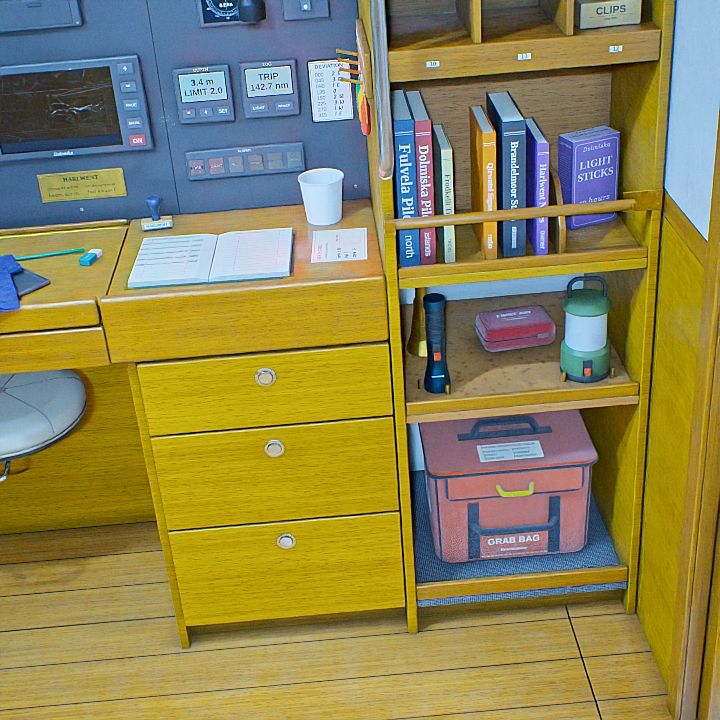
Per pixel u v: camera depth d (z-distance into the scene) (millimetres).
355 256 2128
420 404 2113
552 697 2207
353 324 2020
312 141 2317
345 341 2036
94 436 2667
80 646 2424
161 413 2088
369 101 2044
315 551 2262
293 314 2004
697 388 1811
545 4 1938
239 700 2257
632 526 2276
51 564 2673
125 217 2375
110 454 2694
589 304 2113
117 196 2350
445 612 2424
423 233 1995
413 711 2201
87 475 2719
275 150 2314
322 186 2226
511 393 2117
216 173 2329
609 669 2261
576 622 2383
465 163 2200
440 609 2419
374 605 2339
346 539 2252
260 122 2292
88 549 2713
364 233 2220
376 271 2067
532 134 1965
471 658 2313
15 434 2224
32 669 2373
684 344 1893
